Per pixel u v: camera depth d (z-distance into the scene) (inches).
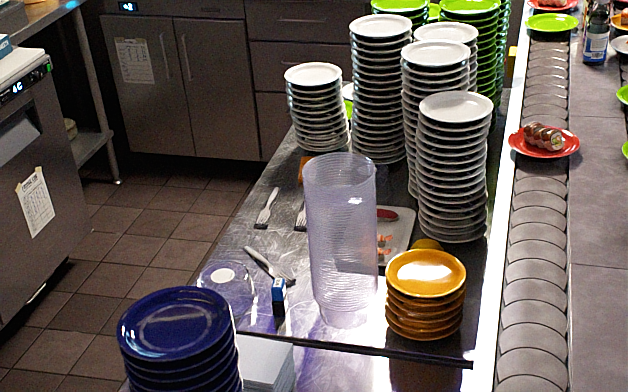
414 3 81.81
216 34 135.77
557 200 64.12
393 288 59.04
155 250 133.54
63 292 125.62
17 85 107.34
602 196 63.97
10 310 111.20
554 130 69.07
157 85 144.11
